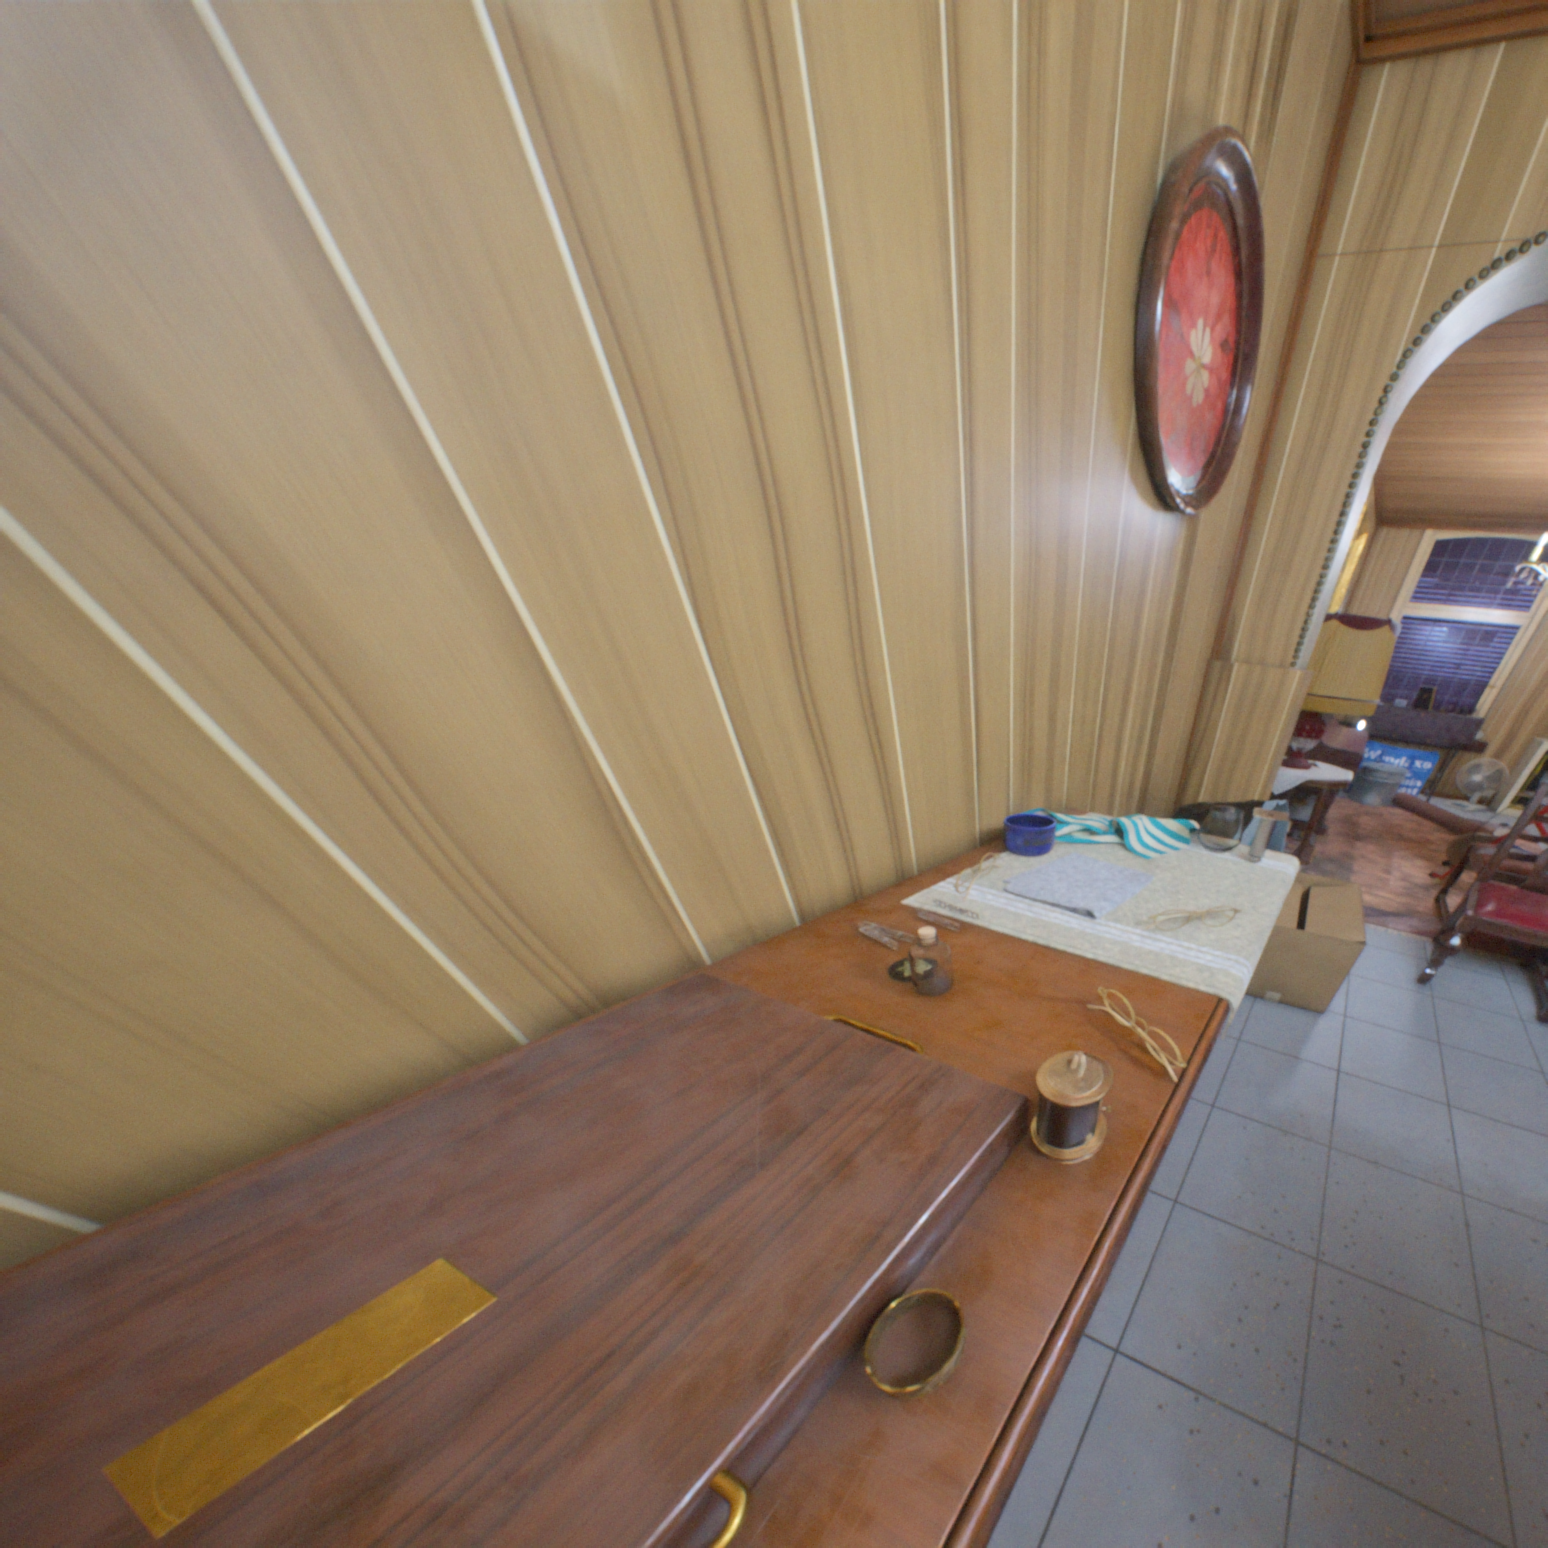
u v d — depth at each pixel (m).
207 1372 0.204
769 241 0.382
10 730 0.228
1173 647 1.389
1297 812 4.142
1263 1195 1.155
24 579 0.219
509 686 0.354
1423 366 1.295
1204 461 1.103
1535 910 1.794
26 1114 0.264
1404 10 0.958
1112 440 0.823
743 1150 0.310
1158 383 0.802
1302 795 4.694
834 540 0.506
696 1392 0.214
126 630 0.241
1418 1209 1.165
